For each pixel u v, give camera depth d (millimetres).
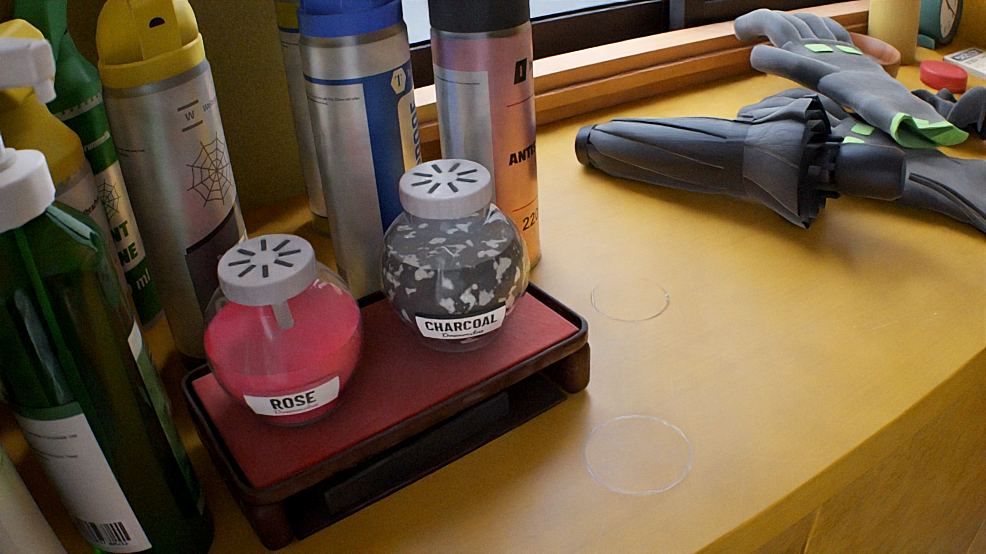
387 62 392
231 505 362
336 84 391
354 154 412
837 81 621
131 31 332
